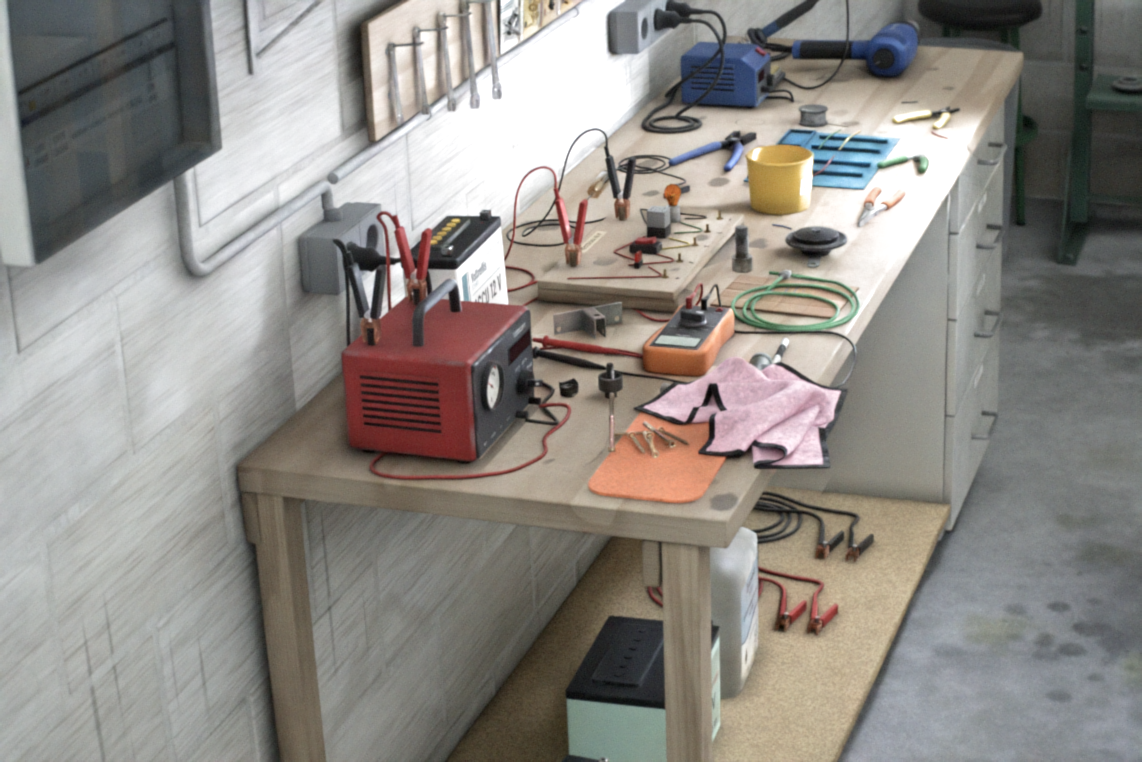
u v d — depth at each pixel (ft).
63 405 7.871
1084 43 19.560
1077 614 13.797
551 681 12.312
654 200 12.060
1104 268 19.499
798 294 10.596
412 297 9.462
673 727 8.910
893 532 13.796
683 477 8.818
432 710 11.424
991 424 15.437
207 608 9.024
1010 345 17.936
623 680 11.084
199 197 8.672
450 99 10.559
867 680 12.160
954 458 14.060
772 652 12.499
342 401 9.695
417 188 10.664
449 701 11.626
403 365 8.936
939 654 13.439
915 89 13.926
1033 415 16.644
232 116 8.863
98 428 8.113
